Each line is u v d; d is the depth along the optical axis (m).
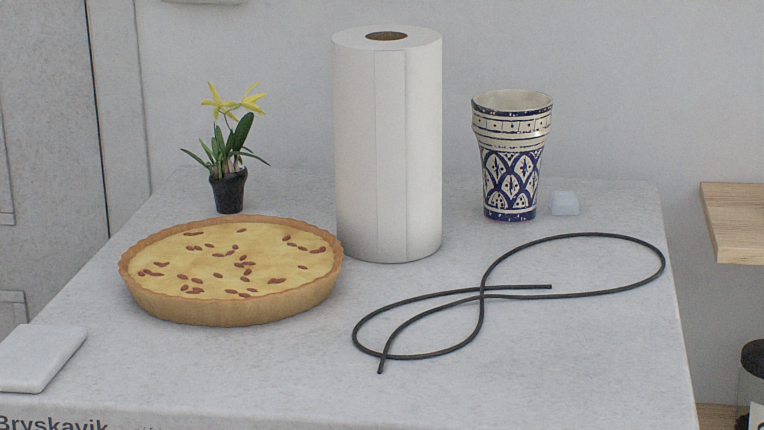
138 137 1.649
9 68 1.655
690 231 1.587
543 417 0.984
